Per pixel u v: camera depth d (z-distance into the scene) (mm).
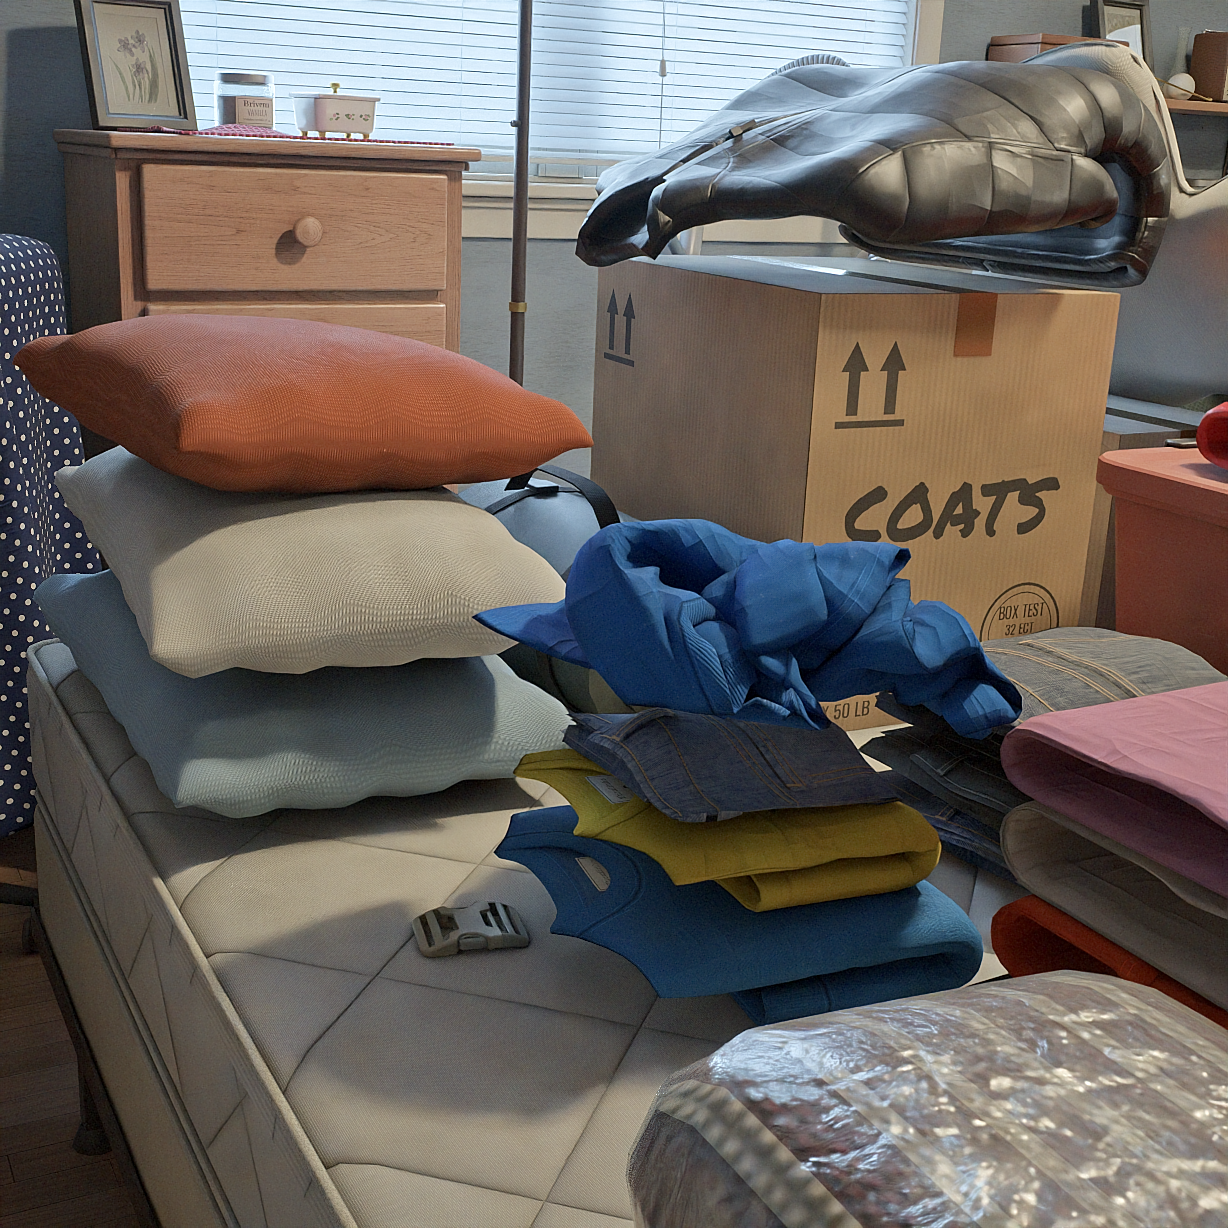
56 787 1750
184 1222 1330
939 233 1551
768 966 1087
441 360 1492
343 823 1422
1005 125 1596
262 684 1403
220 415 1307
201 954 1197
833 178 1527
